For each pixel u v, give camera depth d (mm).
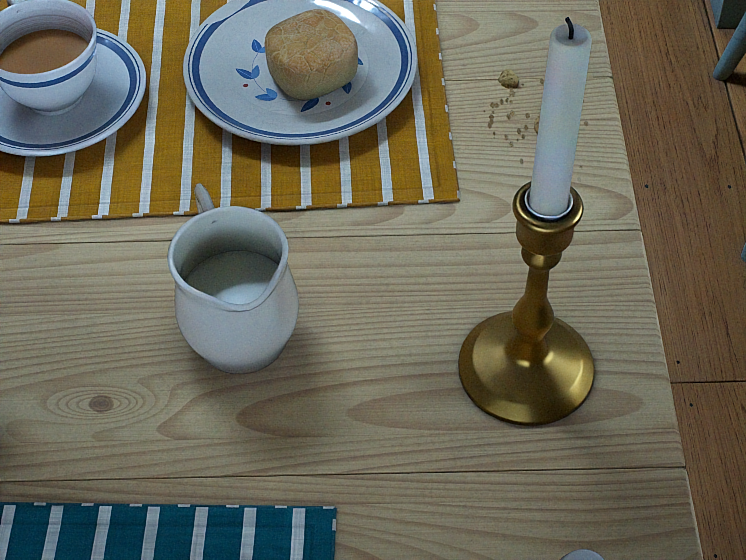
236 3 1048
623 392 832
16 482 800
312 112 981
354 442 813
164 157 966
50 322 876
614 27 2179
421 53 1032
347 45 966
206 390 839
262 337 805
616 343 856
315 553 763
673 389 1728
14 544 771
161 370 850
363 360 851
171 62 1031
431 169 953
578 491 788
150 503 789
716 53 2137
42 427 824
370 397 833
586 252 904
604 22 2187
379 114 965
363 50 1023
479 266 898
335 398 833
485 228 920
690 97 2072
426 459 804
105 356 858
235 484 796
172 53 1037
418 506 784
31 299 889
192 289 773
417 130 978
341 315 875
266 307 792
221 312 782
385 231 920
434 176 949
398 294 885
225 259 844
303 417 825
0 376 849
